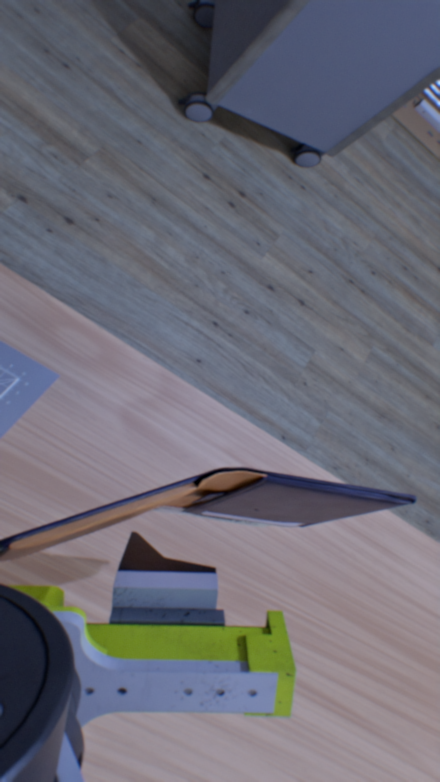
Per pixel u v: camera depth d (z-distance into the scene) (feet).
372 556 1.740
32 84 4.545
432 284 6.319
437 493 5.439
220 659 0.666
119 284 4.411
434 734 1.666
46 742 0.301
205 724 1.366
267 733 1.432
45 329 1.442
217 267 4.927
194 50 5.517
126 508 0.751
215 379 4.591
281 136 5.790
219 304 4.825
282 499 0.899
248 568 1.528
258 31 4.456
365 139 6.449
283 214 5.500
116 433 1.455
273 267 5.245
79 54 4.847
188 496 0.986
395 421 5.445
